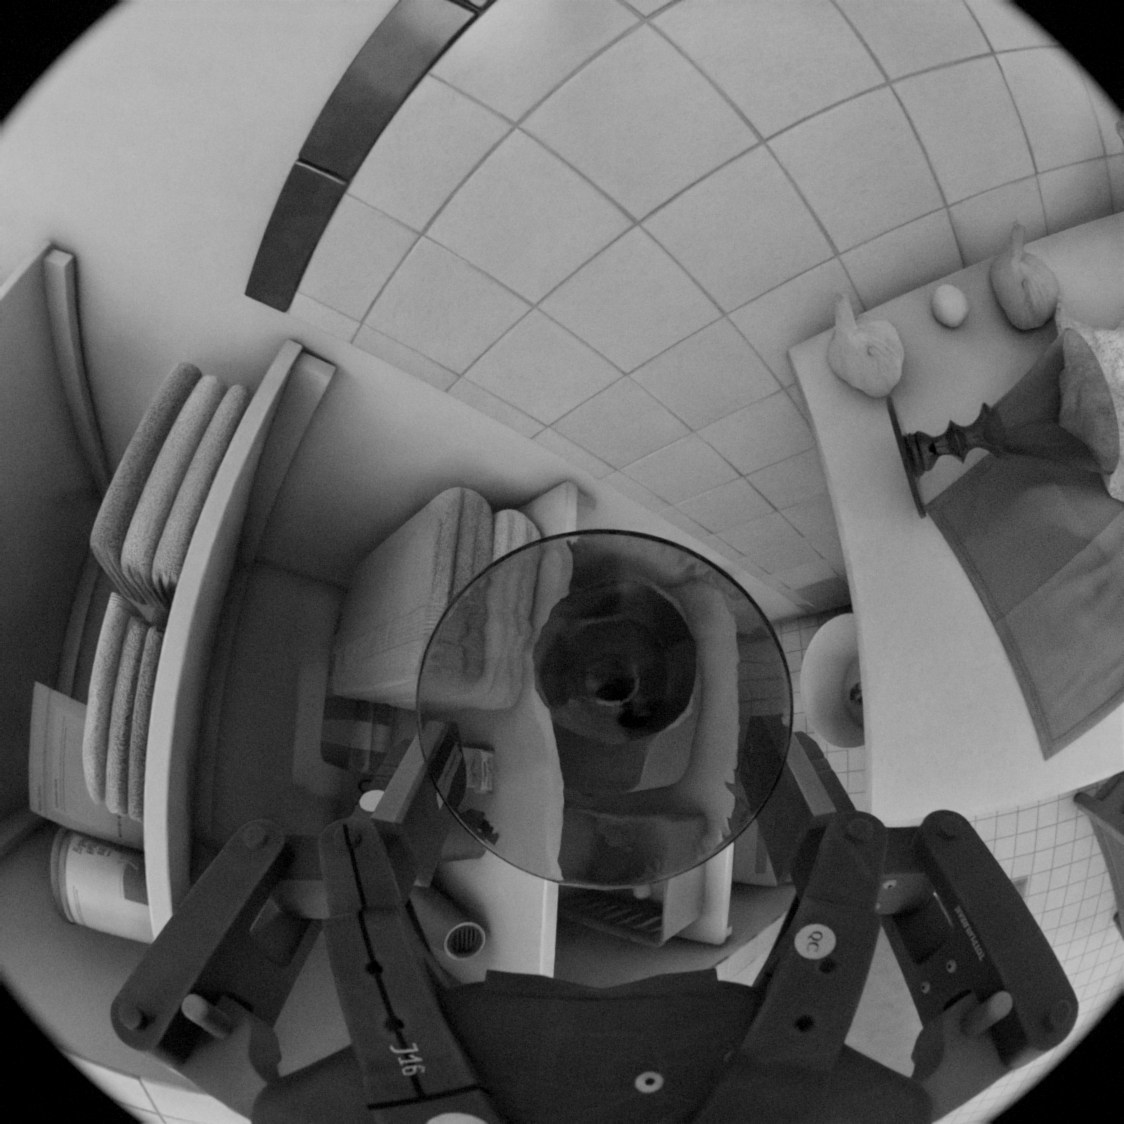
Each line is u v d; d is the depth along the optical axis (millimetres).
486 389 423
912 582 204
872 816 59
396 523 703
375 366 398
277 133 167
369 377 411
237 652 801
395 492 616
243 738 752
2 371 152
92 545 214
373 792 81
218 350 350
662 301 319
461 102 172
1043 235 142
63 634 480
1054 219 121
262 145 172
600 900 673
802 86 136
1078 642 114
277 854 56
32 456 274
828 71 119
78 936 120
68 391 312
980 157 121
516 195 240
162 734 202
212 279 270
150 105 91
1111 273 84
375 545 785
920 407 221
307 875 57
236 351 356
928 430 214
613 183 229
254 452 352
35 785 219
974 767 143
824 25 88
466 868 462
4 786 189
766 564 763
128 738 197
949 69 71
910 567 208
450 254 285
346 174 208
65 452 371
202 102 116
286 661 877
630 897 667
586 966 482
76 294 215
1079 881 249
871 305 281
